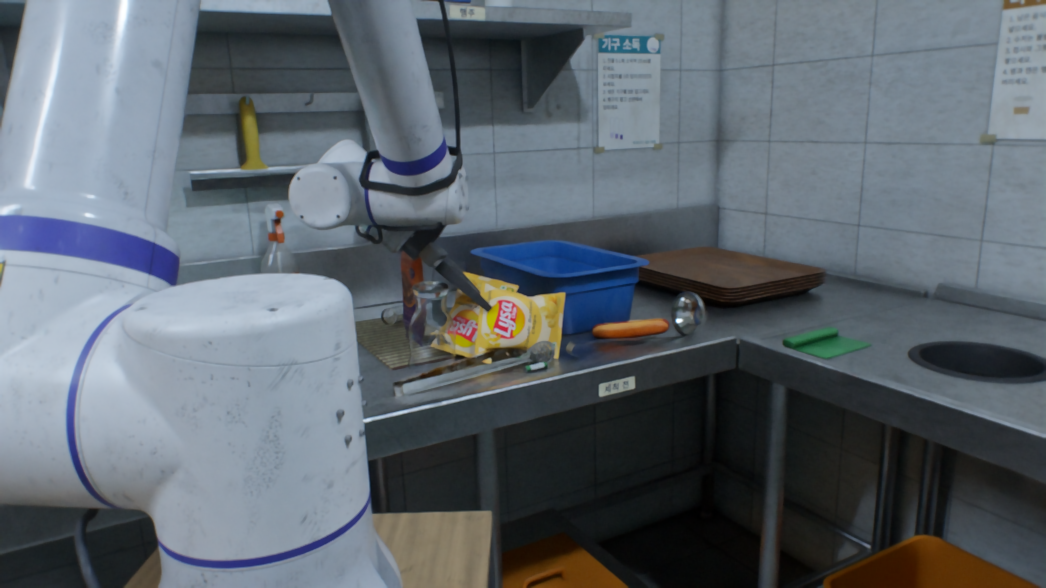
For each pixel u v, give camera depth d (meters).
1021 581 1.427
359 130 1.695
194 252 1.575
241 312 0.489
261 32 1.540
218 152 1.560
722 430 2.392
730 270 1.867
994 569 1.469
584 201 2.034
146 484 0.512
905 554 1.559
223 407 0.485
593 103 1.986
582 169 2.010
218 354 0.477
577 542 1.910
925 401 1.085
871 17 1.741
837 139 1.867
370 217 1.147
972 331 1.435
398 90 0.957
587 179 2.024
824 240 1.945
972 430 1.030
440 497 1.994
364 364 1.350
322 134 1.656
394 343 1.457
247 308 0.499
